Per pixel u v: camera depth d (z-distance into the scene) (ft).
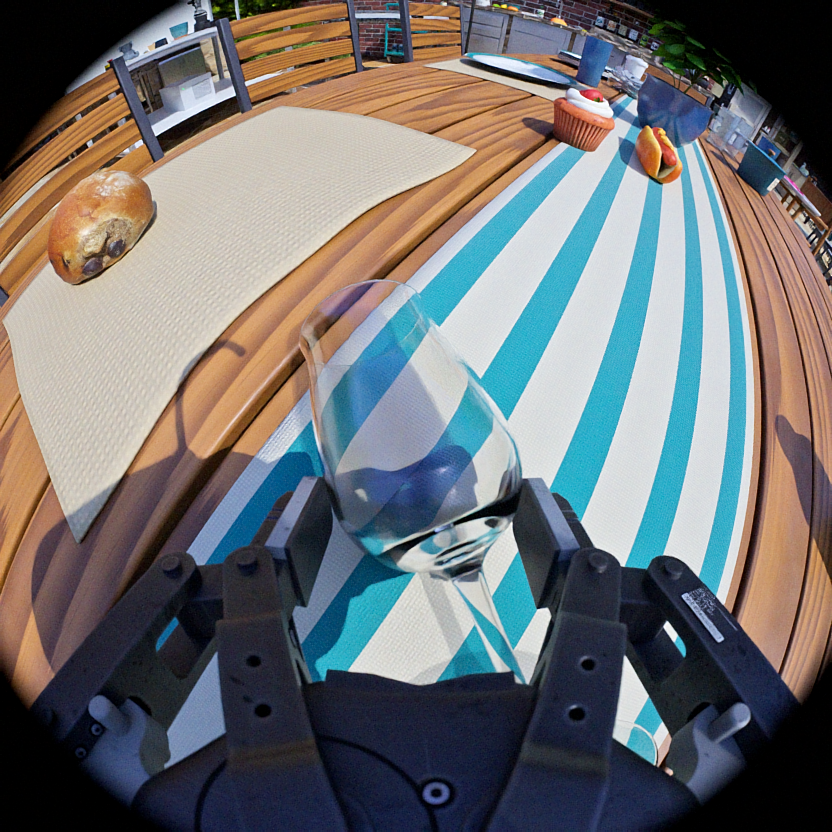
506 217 0.693
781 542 0.439
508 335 0.557
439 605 0.398
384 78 1.215
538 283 0.613
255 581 0.210
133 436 0.442
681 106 1.006
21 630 0.279
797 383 0.623
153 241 0.625
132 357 0.496
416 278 0.593
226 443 0.481
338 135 0.834
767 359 0.635
